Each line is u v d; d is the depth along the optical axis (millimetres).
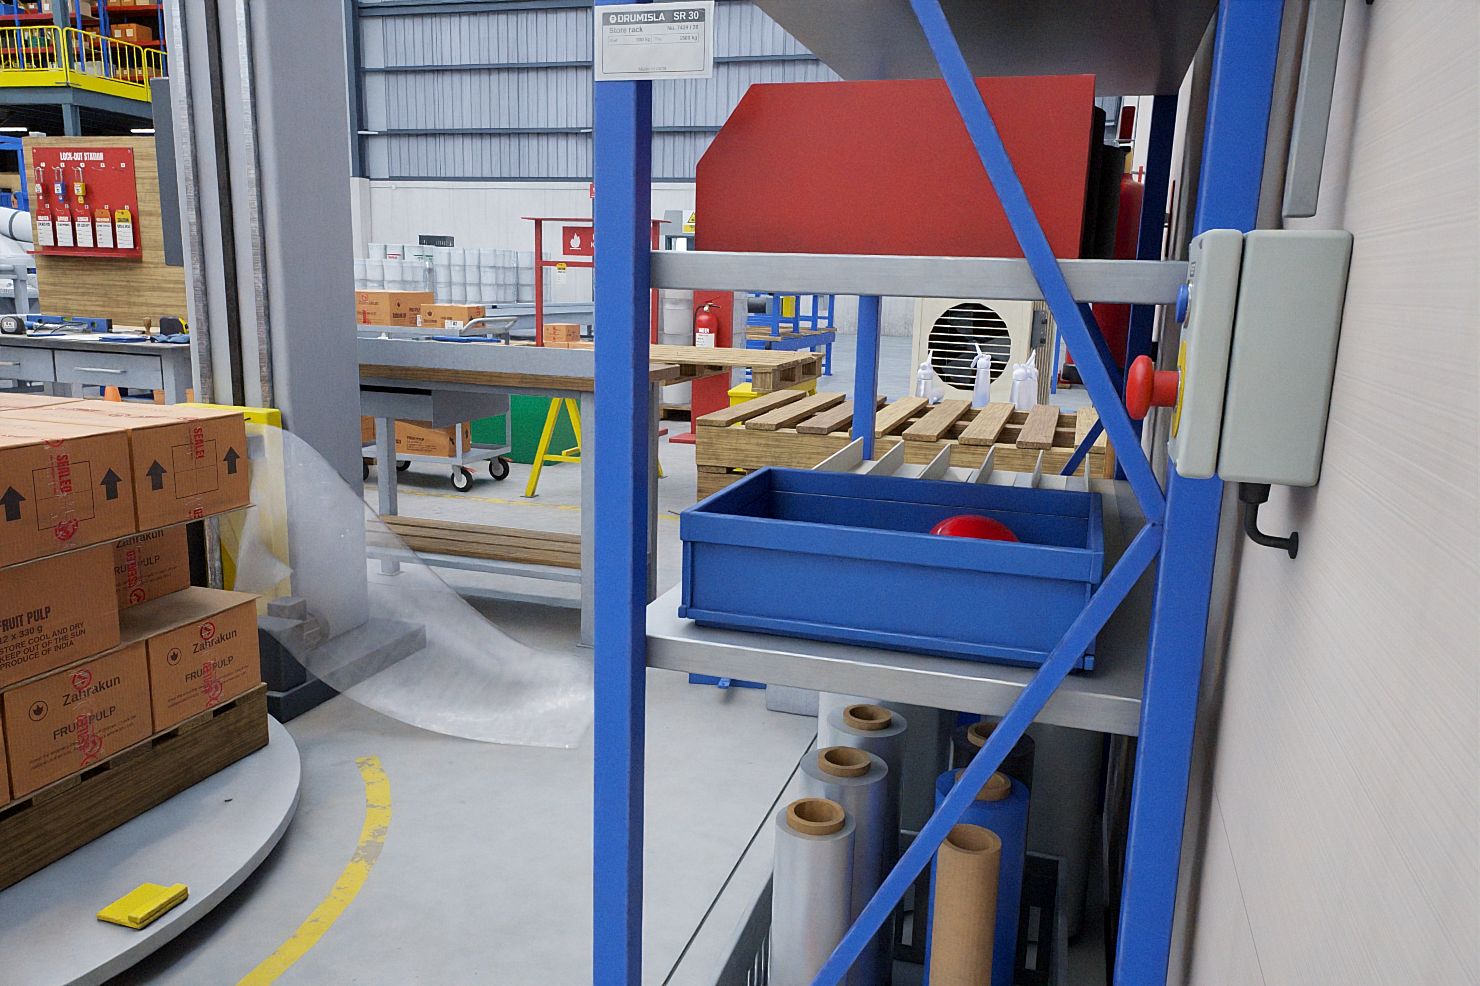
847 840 1192
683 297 8543
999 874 1276
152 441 2070
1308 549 631
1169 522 868
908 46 1547
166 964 1805
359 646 3106
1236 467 628
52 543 1888
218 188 2830
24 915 1795
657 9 914
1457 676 381
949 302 6674
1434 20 484
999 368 7052
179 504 2143
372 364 3387
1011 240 946
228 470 2258
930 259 925
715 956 1861
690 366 5588
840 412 3526
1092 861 1974
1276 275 604
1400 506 464
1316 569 607
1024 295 908
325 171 2955
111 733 2039
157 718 2141
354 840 2204
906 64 1674
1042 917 1573
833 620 1052
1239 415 622
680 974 1811
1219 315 616
